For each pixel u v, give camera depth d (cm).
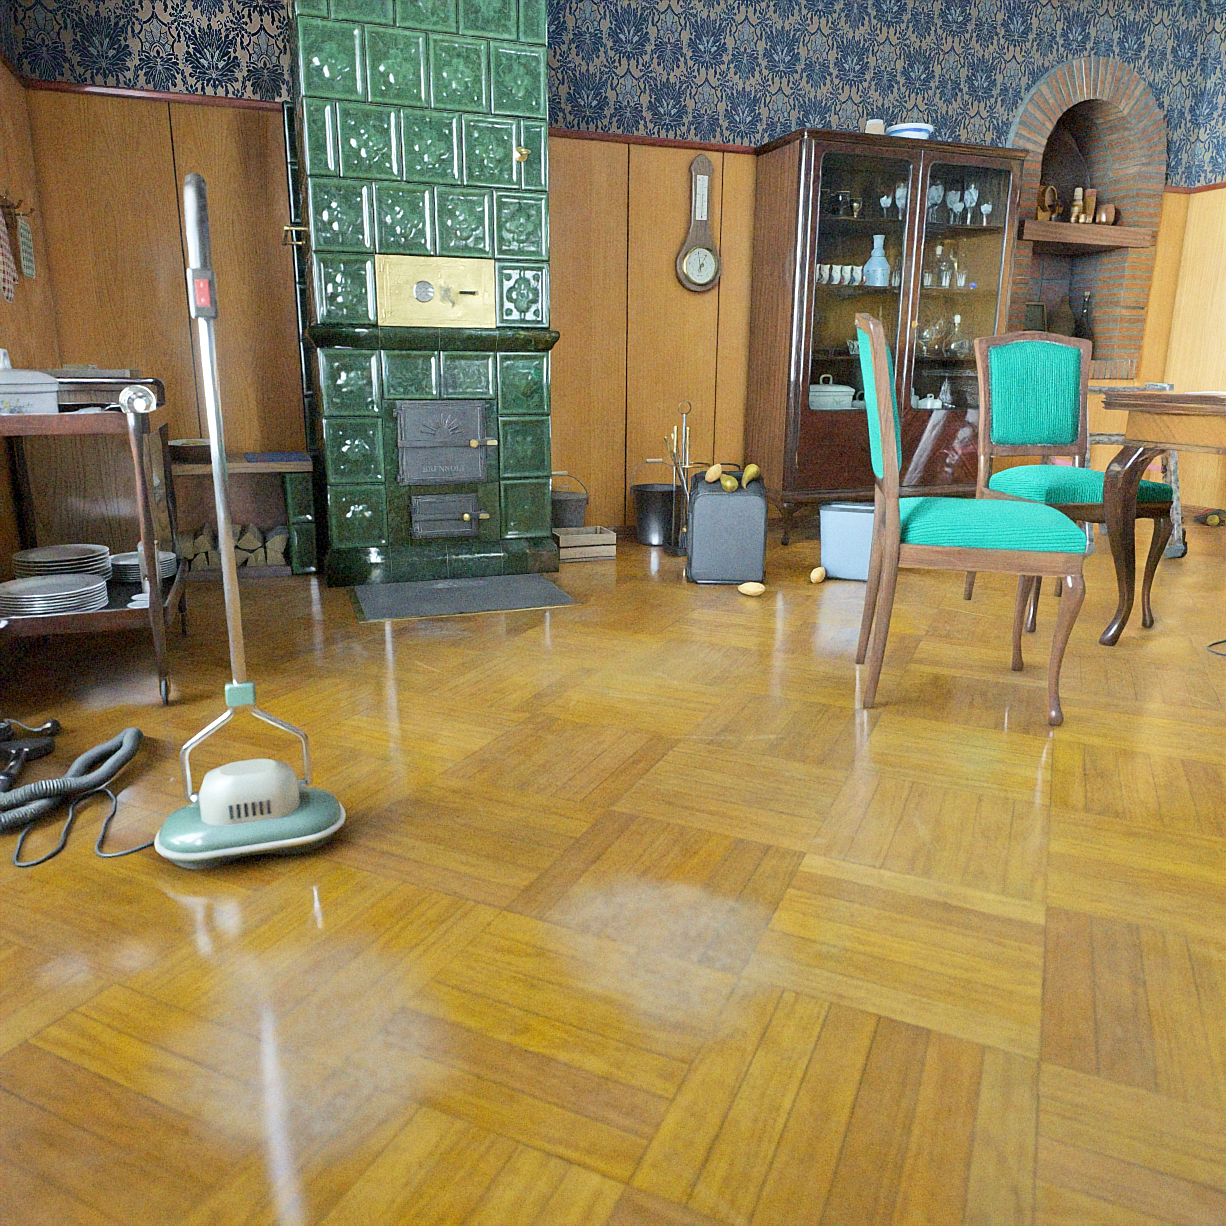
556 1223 94.8
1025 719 232.0
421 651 283.5
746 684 256.1
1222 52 524.0
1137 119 519.4
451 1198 97.6
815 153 414.2
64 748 210.5
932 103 479.7
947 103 482.6
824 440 448.8
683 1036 121.4
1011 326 522.6
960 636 303.3
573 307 439.5
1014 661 267.5
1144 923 146.9
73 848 167.3
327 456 354.0
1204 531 503.5
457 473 370.1
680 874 160.1
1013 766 204.5
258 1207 96.4
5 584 238.1
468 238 353.6
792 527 504.4
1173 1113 109.4
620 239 439.7
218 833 159.3
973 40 479.4
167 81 367.1
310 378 408.4
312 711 234.0
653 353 457.9
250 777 162.4
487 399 369.9
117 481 296.7
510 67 345.0
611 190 433.1
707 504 365.0
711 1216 95.7
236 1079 113.6
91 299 373.6
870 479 462.6
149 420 223.7
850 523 375.1
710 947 140.1
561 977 133.0
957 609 337.2
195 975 132.8
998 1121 108.1
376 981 131.8
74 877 157.9
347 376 350.0
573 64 416.6
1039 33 491.3
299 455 391.2
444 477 368.5
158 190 372.9
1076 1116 108.9
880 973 134.3
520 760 205.8
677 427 424.4
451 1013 125.4
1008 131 498.3
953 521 225.6
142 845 167.3
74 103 357.2
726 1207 96.8
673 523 435.0
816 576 373.9
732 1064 116.6
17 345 309.0
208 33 368.1
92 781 186.1
